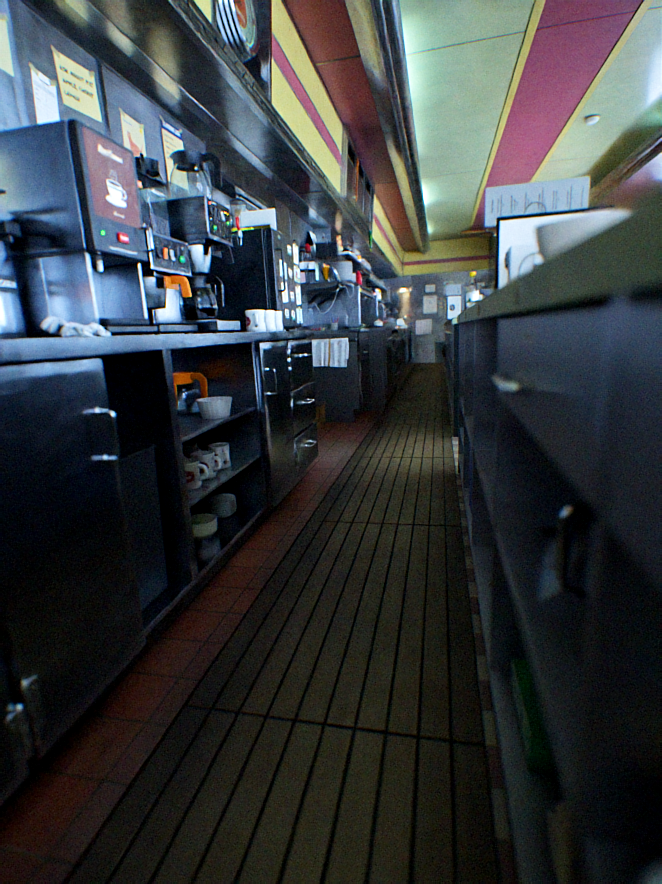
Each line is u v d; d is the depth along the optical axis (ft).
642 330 0.881
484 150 18.908
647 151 17.664
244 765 3.373
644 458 0.872
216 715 3.805
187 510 5.038
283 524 7.562
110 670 3.701
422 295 39.215
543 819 2.469
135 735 3.654
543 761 2.698
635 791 1.224
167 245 5.285
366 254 24.429
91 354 3.457
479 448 5.272
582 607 2.293
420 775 3.203
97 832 2.949
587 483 1.208
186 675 4.277
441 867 2.652
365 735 3.542
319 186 12.603
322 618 5.022
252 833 2.898
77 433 3.364
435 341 39.477
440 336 39.657
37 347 2.993
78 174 3.925
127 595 3.903
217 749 3.493
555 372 1.542
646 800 1.223
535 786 2.647
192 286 6.196
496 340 4.976
